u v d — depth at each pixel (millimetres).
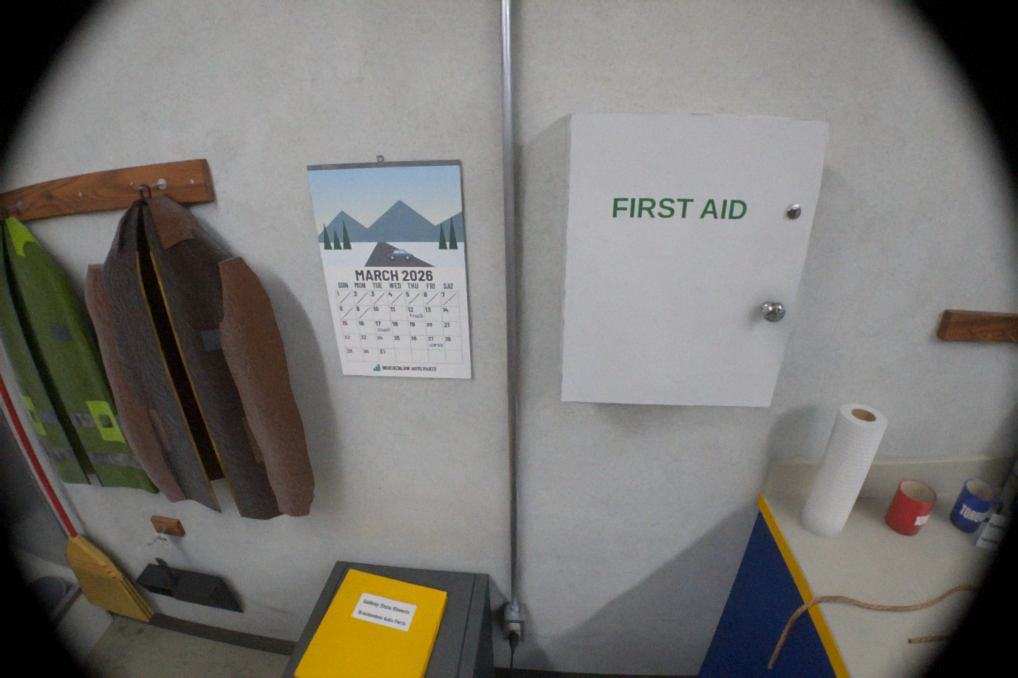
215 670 1460
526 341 924
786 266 666
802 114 702
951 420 905
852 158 720
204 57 747
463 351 939
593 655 1352
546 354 932
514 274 844
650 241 672
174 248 799
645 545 1130
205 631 1544
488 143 775
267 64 747
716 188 631
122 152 832
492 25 697
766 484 1002
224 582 1341
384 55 729
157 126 806
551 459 1043
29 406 1036
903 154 705
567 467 1048
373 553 1239
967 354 839
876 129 695
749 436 969
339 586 1180
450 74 734
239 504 1045
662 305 711
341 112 773
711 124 597
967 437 919
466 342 929
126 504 1286
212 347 871
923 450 944
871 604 725
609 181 642
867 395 901
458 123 765
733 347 729
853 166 725
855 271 799
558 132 757
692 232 660
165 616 1542
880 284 804
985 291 780
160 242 791
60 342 933
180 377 1026
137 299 843
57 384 983
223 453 979
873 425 773
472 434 1034
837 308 832
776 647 822
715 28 665
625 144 620
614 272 697
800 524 927
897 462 937
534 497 1095
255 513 1053
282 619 1439
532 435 1020
